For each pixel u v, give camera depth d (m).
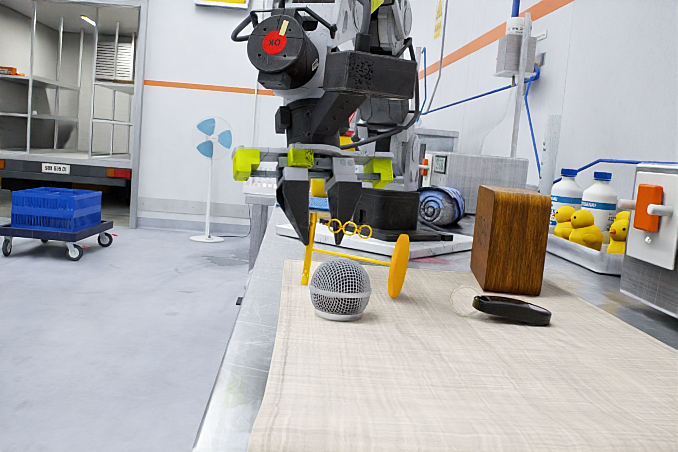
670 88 1.333
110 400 2.442
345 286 0.518
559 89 1.922
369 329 0.508
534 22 2.171
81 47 9.500
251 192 2.767
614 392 0.407
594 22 1.713
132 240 6.076
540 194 0.689
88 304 3.747
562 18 1.933
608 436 0.323
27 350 2.893
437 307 0.598
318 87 0.660
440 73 3.369
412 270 0.781
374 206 0.977
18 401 2.351
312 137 0.646
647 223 0.639
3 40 8.094
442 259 0.894
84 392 2.492
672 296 0.614
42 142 9.681
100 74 9.921
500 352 0.471
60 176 7.823
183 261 5.278
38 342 3.014
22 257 4.882
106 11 7.977
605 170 1.598
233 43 6.703
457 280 0.741
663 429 0.340
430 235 0.957
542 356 0.470
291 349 0.441
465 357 0.457
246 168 0.623
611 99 1.591
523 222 0.671
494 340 0.503
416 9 4.538
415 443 0.304
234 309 3.925
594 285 0.790
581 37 1.790
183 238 6.451
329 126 0.636
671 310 0.614
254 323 0.503
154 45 6.661
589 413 0.365
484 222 0.730
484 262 0.699
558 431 0.326
